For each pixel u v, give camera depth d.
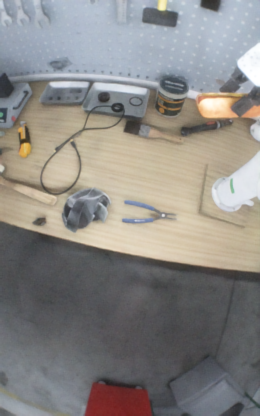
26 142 0.604
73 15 0.378
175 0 0.294
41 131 0.640
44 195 0.551
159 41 0.461
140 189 0.590
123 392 0.914
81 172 0.599
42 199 0.548
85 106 0.653
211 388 0.792
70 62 0.594
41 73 0.654
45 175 0.593
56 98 0.686
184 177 0.606
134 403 0.791
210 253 0.543
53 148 0.621
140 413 0.680
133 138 0.639
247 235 0.561
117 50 0.525
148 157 0.620
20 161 0.605
